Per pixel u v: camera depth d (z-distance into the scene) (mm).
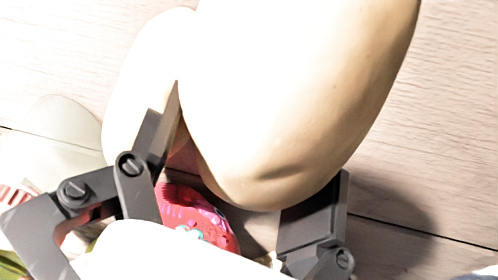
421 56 111
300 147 65
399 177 163
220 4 55
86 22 133
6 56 161
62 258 72
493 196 158
